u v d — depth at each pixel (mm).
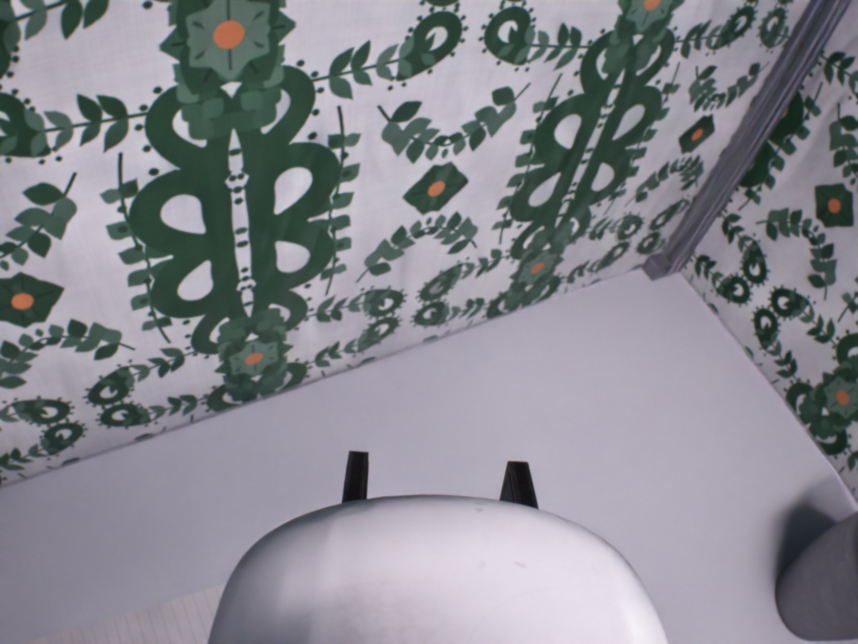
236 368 398
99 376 335
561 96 341
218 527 384
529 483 122
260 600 82
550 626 75
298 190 304
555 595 80
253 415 436
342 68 259
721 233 538
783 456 490
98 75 204
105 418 368
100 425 371
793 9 372
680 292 583
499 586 79
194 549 373
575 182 419
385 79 275
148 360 347
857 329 439
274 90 251
